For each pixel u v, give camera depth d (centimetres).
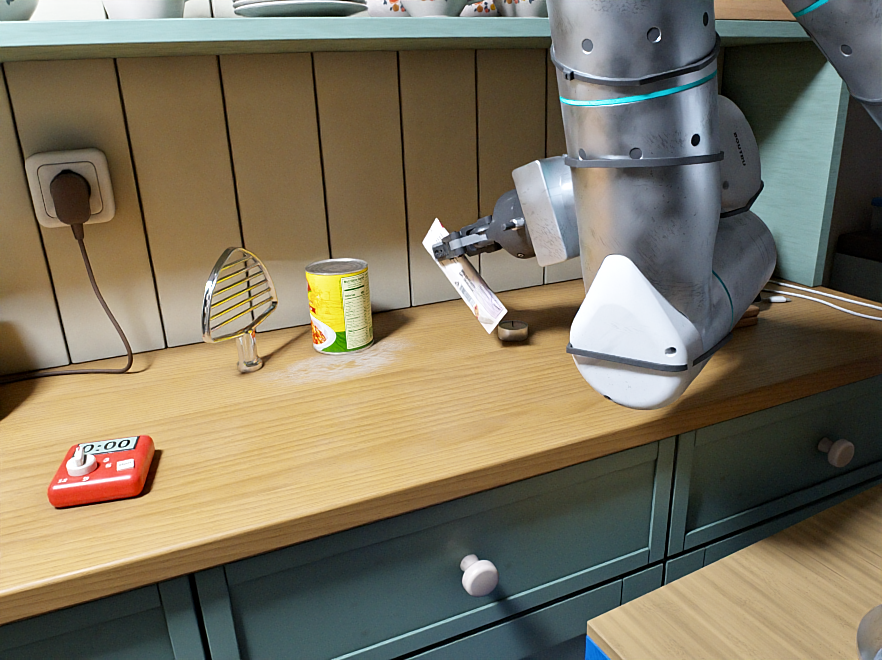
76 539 49.2
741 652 54.5
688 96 41.5
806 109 96.0
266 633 54.8
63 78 72.7
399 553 57.9
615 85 41.0
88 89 73.9
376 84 86.6
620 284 47.6
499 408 66.9
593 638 58.1
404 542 57.8
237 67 79.4
